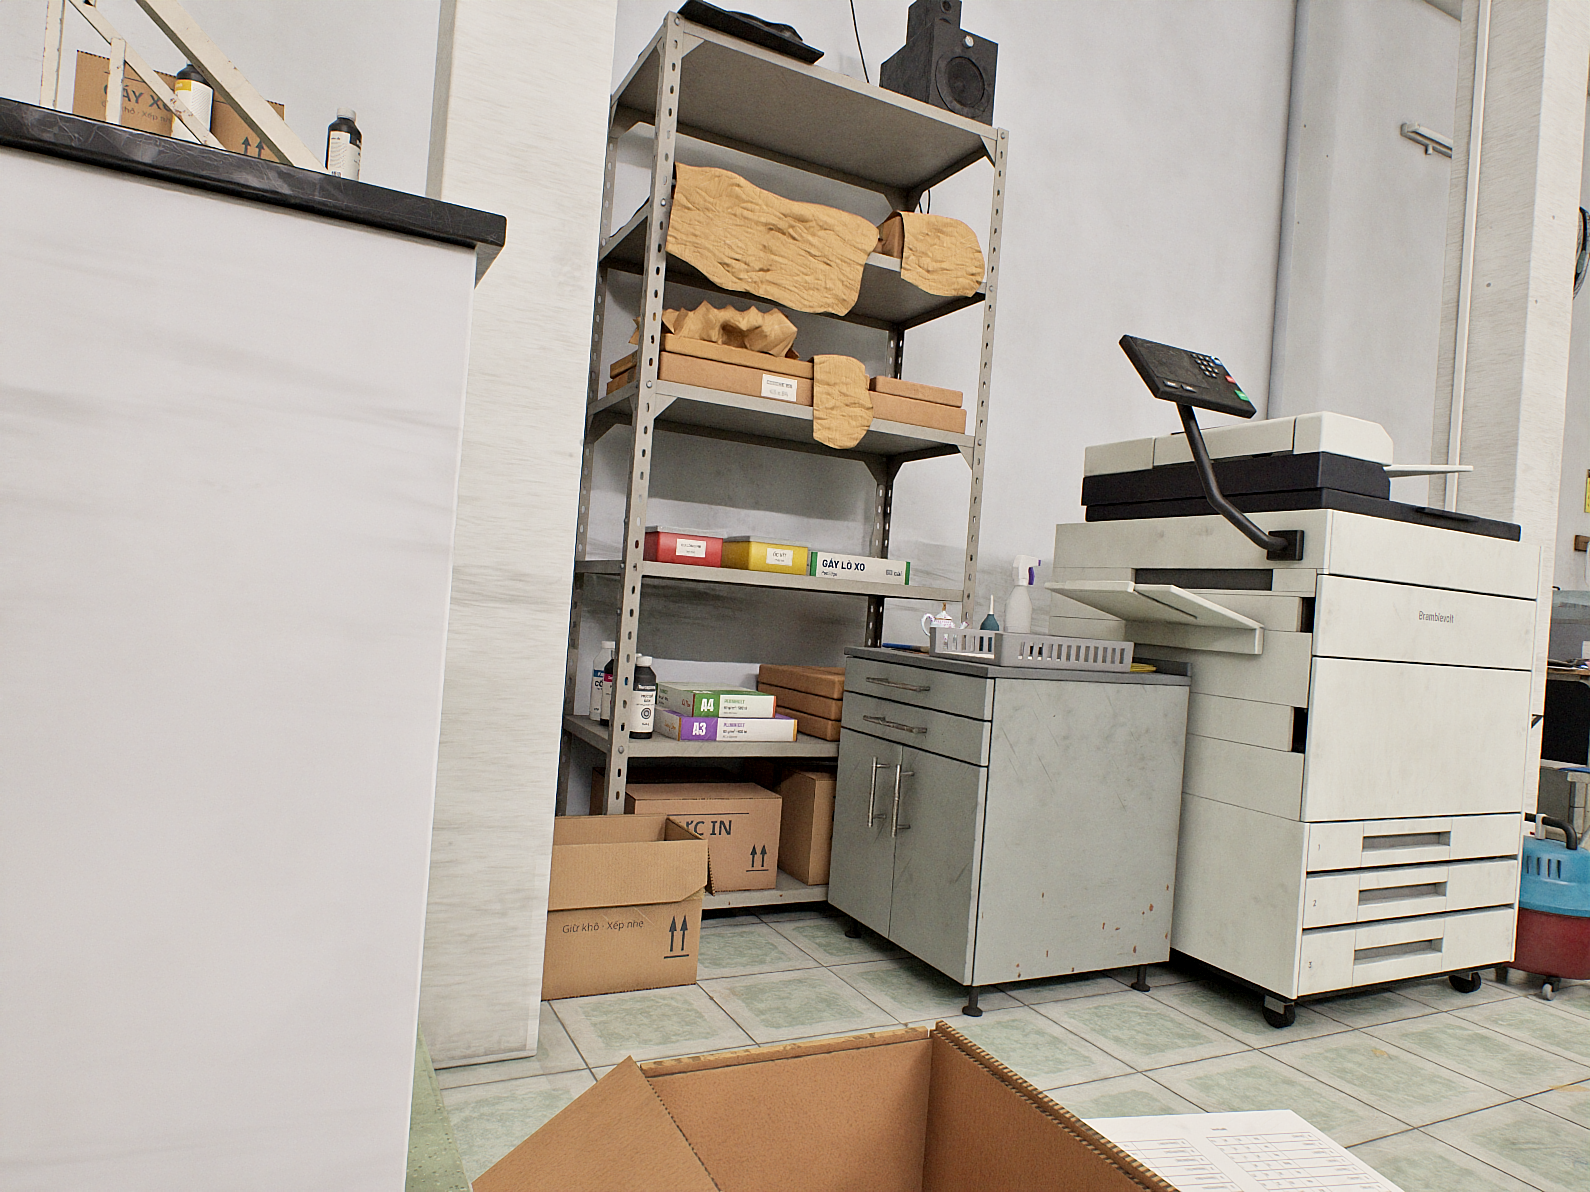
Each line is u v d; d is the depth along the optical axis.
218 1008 0.634
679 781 2.493
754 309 2.308
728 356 2.293
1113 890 2.063
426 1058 1.176
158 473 0.611
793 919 2.459
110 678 0.603
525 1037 1.626
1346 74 3.993
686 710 2.338
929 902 2.017
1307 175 3.816
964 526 3.215
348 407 0.657
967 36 2.554
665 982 1.966
